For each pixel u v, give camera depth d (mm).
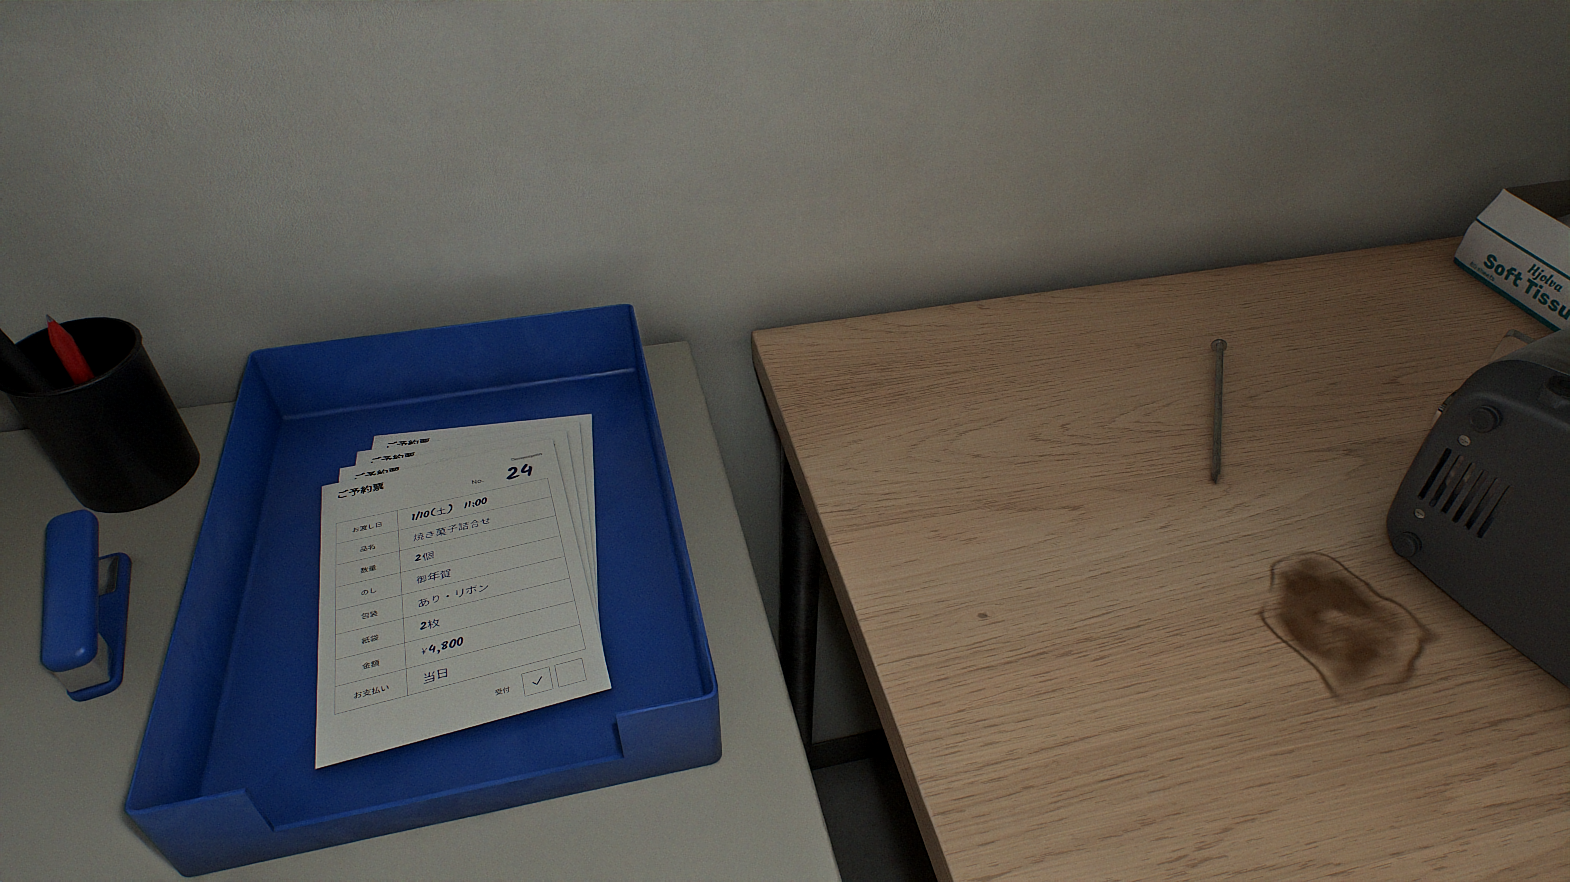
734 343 800
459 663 533
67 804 478
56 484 642
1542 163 889
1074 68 712
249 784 484
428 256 686
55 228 614
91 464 595
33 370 584
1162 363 755
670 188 697
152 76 571
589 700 522
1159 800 486
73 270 633
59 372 618
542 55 617
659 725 461
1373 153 833
